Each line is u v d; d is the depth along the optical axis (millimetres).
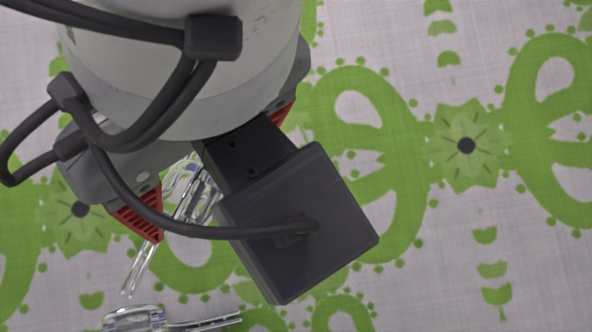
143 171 470
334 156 723
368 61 737
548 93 730
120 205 494
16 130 411
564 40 739
